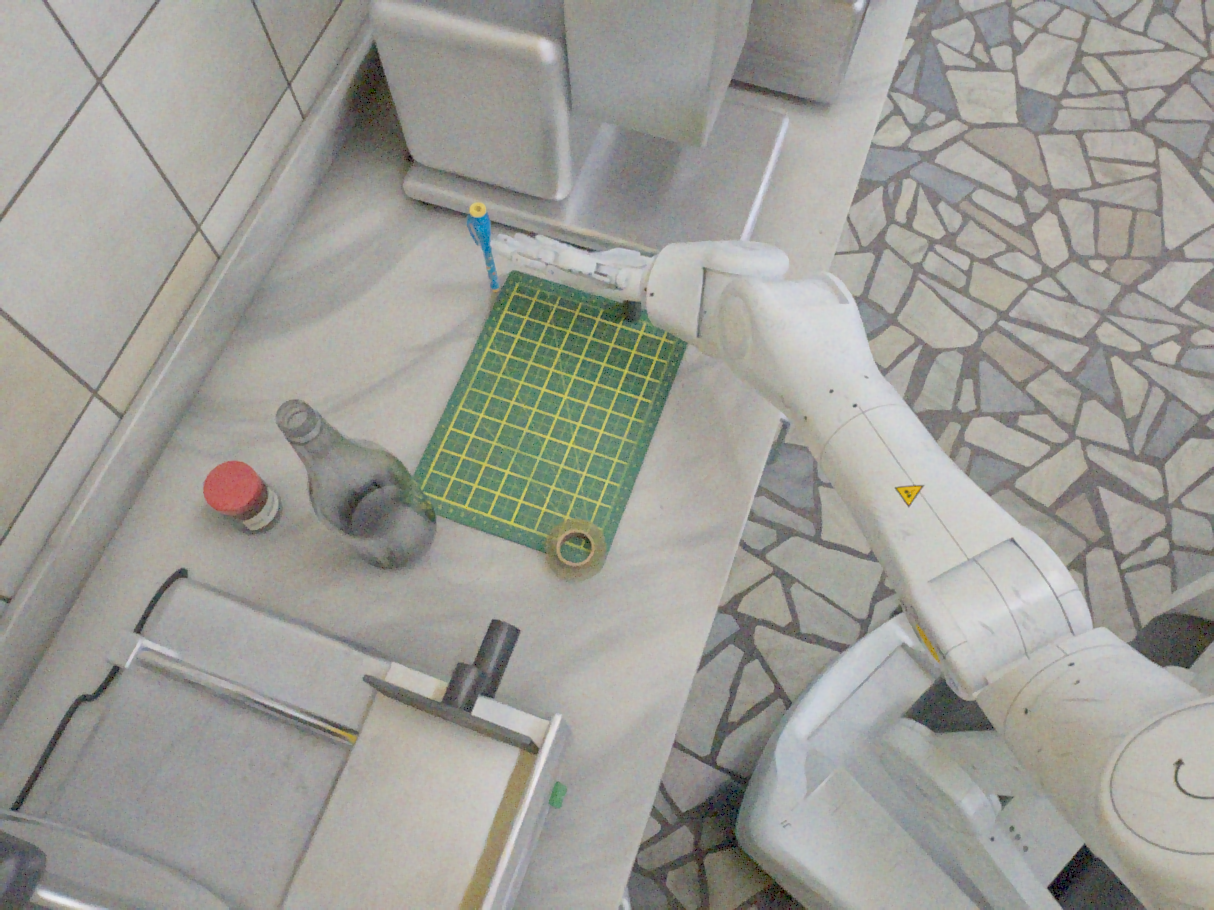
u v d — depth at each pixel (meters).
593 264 0.861
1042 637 0.593
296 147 1.075
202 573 0.961
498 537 0.970
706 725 1.749
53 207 0.785
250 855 0.791
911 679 1.478
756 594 1.840
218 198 0.990
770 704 1.762
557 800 0.831
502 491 0.985
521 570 0.956
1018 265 2.108
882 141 2.244
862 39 1.210
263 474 1.001
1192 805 0.363
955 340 2.040
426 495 0.985
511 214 1.074
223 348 1.059
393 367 1.046
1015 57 2.333
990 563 0.609
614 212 1.069
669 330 0.892
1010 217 2.156
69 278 0.826
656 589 0.946
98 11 0.764
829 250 1.092
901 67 2.328
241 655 0.854
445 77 0.931
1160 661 0.773
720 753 1.730
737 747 1.733
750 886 1.646
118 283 0.887
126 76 0.815
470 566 0.959
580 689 0.910
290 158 1.069
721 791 1.576
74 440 0.898
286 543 0.971
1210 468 1.920
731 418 1.015
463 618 0.939
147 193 0.885
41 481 0.875
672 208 1.070
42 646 0.925
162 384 0.973
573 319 1.060
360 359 1.050
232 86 0.952
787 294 0.779
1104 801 0.390
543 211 1.072
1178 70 2.307
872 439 0.688
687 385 1.030
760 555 1.870
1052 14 2.382
